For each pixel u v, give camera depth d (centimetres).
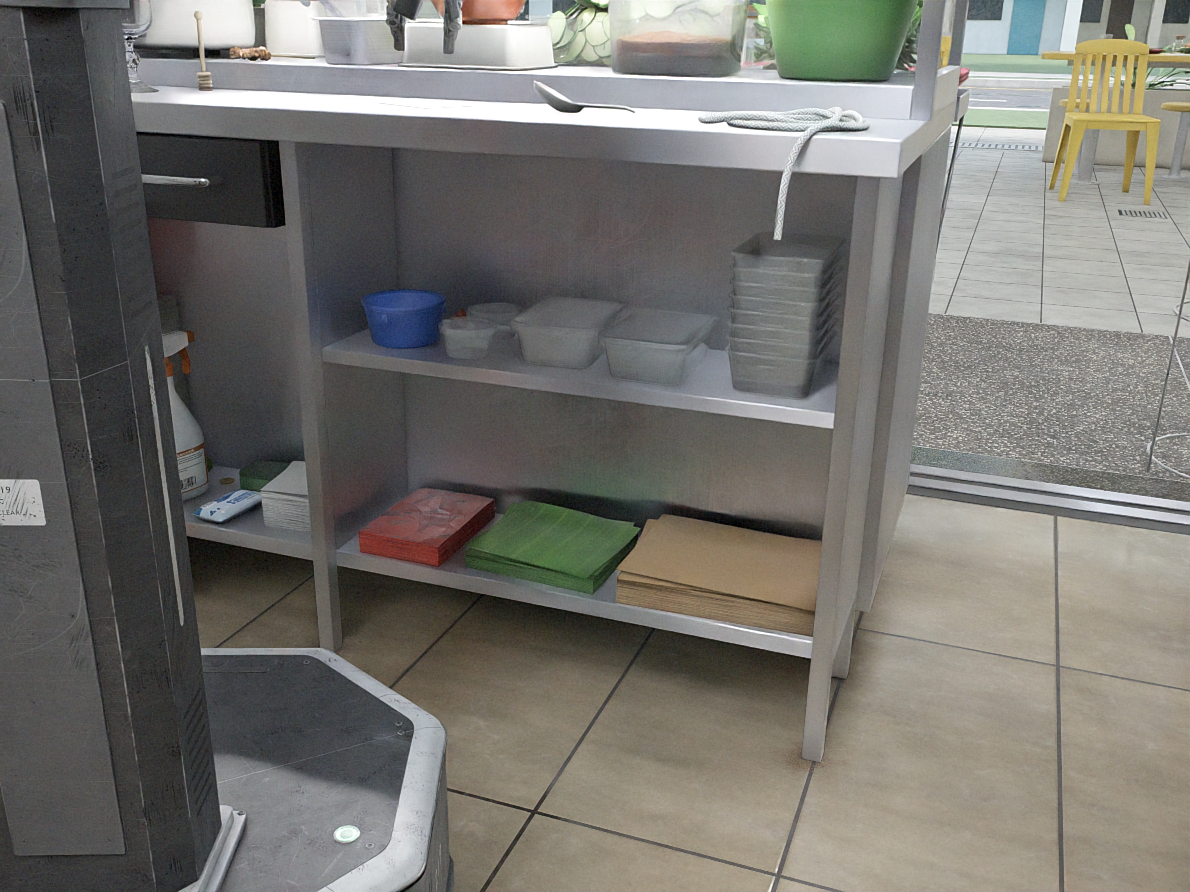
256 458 196.0
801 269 152.4
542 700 160.7
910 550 208.5
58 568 75.1
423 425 181.8
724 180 152.0
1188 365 325.7
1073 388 303.3
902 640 178.0
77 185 67.7
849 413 131.4
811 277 152.3
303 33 195.1
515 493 179.9
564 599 156.9
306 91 169.4
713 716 157.7
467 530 171.3
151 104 148.7
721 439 164.6
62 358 70.2
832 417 134.9
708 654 173.1
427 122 136.0
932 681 167.1
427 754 106.5
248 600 186.5
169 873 85.4
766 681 166.3
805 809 139.5
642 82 151.5
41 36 64.3
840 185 147.0
